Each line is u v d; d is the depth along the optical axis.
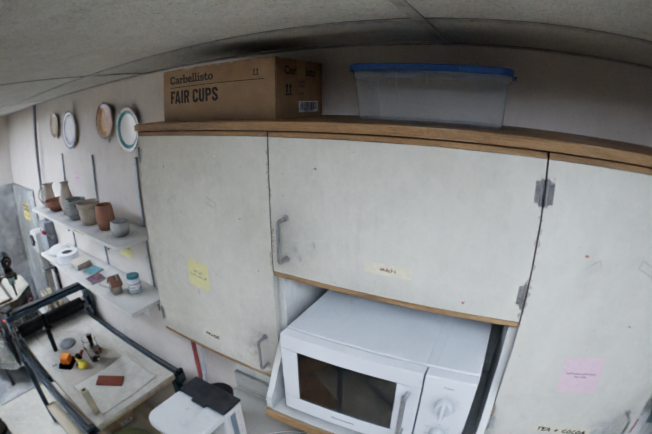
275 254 0.870
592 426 0.583
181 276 1.072
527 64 0.794
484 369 1.028
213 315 1.044
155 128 0.963
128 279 1.631
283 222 0.836
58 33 0.476
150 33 0.642
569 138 0.601
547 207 0.569
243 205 0.880
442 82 0.911
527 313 0.624
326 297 1.009
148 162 1.024
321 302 0.983
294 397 0.888
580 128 0.766
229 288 0.977
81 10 0.394
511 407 0.676
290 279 0.867
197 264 1.017
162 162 0.991
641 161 0.457
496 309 0.653
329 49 1.032
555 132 0.754
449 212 0.657
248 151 0.835
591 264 0.546
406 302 0.741
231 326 1.017
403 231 0.708
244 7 0.537
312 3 0.537
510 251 0.618
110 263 1.956
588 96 0.736
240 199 0.880
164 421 0.966
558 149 0.531
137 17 0.501
